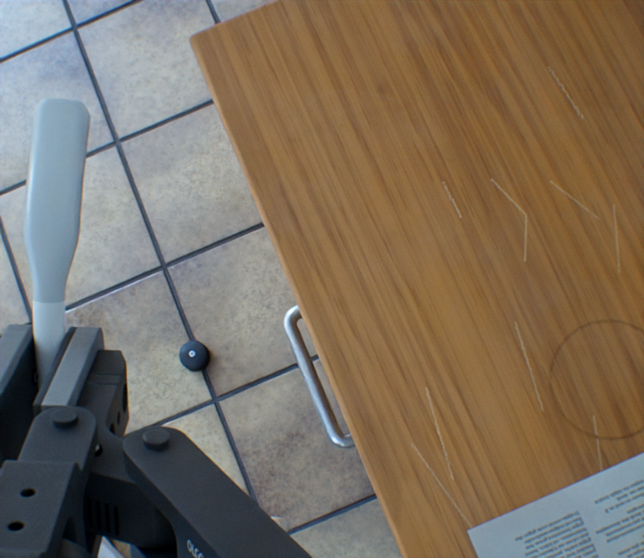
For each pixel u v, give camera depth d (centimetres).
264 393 154.5
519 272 68.6
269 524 18.3
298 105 72.3
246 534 18.0
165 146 164.1
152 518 20.3
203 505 18.7
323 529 149.6
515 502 65.4
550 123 70.6
